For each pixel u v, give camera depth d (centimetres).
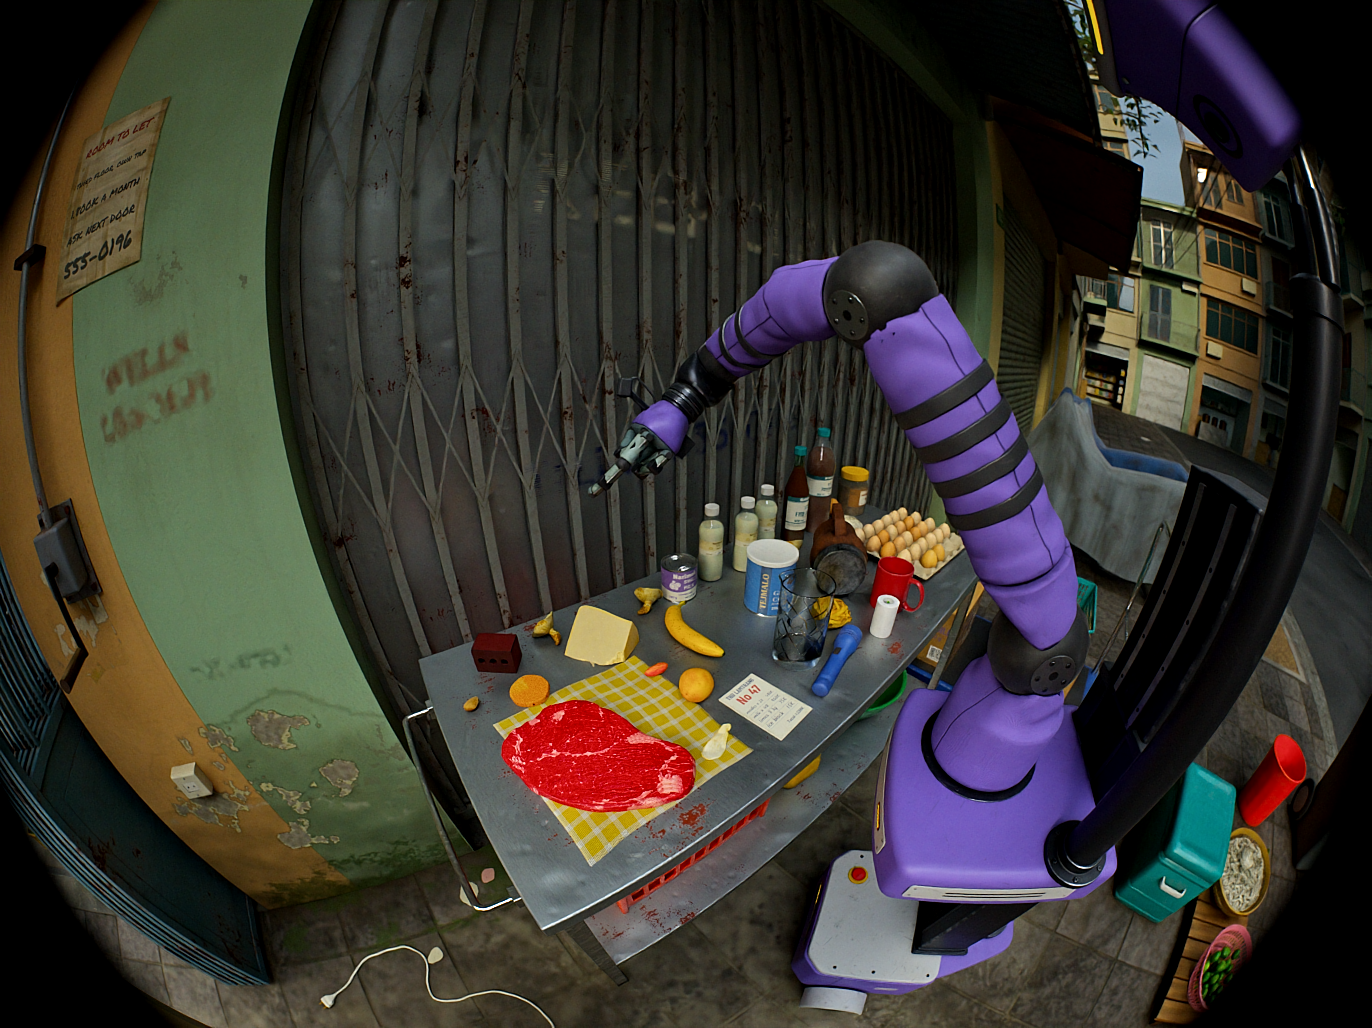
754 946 74.2
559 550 105.6
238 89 22.5
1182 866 32.6
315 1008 30.4
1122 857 61.1
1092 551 206.8
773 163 107.7
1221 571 19.9
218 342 39.1
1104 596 196.2
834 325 33.8
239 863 48.0
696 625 86.3
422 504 81.6
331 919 60.3
